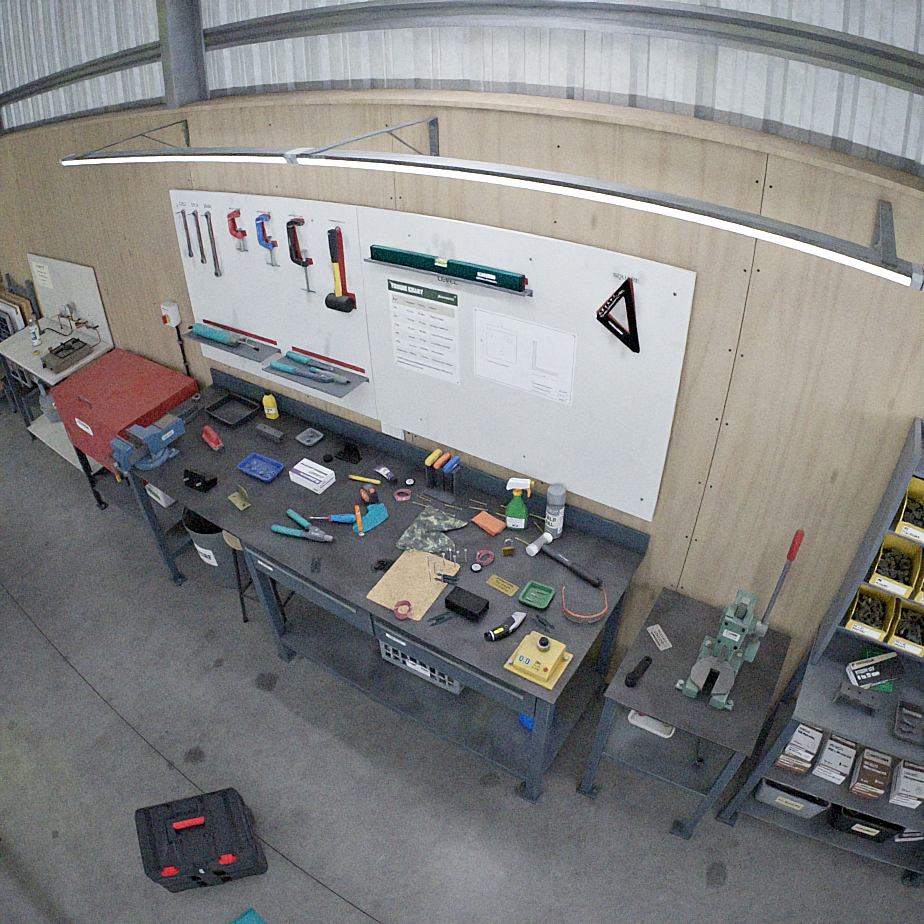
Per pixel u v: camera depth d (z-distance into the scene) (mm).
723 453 2026
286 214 2436
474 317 2233
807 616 2161
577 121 1684
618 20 1634
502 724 2675
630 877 2257
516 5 1764
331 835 2435
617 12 1624
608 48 1717
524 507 2486
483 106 1795
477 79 2005
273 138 2297
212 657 3148
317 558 2438
